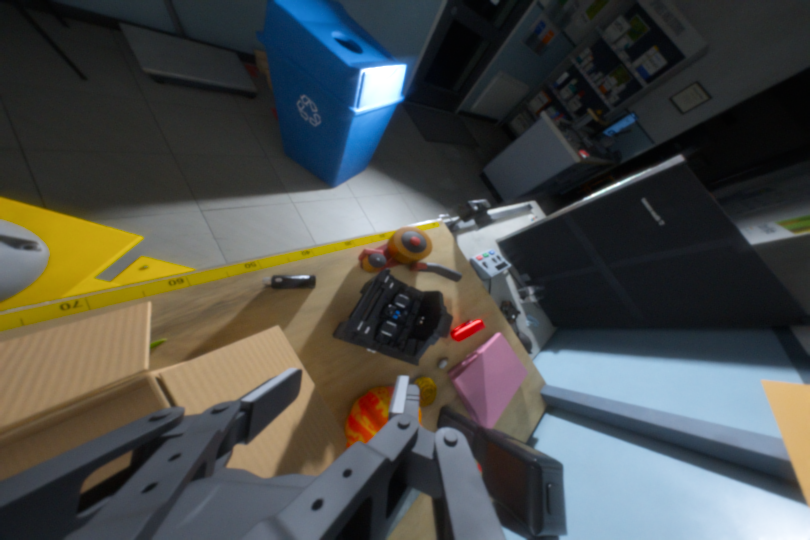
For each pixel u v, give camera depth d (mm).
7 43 968
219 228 1087
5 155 832
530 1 1999
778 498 284
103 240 404
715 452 338
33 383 154
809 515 263
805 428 181
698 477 333
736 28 2093
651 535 297
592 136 2605
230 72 1385
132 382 167
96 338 187
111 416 240
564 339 866
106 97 1072
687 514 302
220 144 1257
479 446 314
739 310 544
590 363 673
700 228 540
